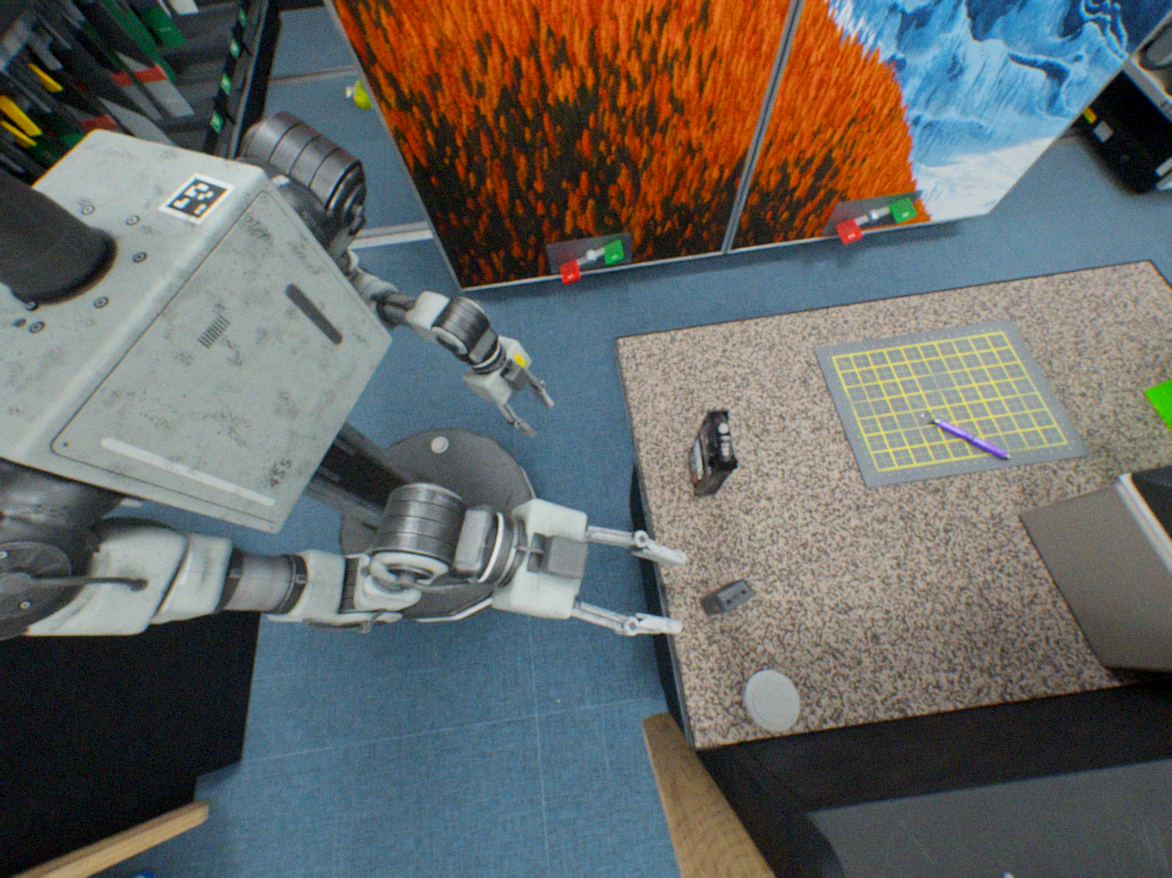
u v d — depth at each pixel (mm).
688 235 1670
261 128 482
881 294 1798
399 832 1220
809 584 582
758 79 1214
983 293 736
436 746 1290
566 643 1374
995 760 371
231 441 465
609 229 1594
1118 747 363
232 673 1304
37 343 352
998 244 1863
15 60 1393
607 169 1387
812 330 724
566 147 1308
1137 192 1874
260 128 482
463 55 1075
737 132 1339
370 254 1995
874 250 1881
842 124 1363
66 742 904
